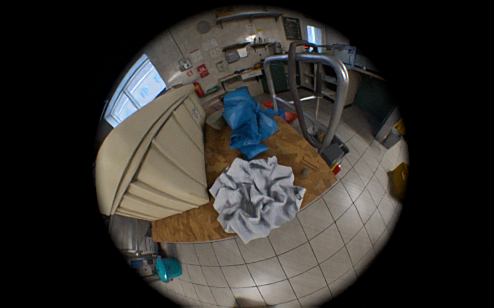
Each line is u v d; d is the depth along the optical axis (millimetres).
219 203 192
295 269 412
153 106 81
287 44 1048
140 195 92
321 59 81
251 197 167
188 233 175
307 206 710
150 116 76
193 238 165
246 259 582
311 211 672
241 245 675
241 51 1127
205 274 499
